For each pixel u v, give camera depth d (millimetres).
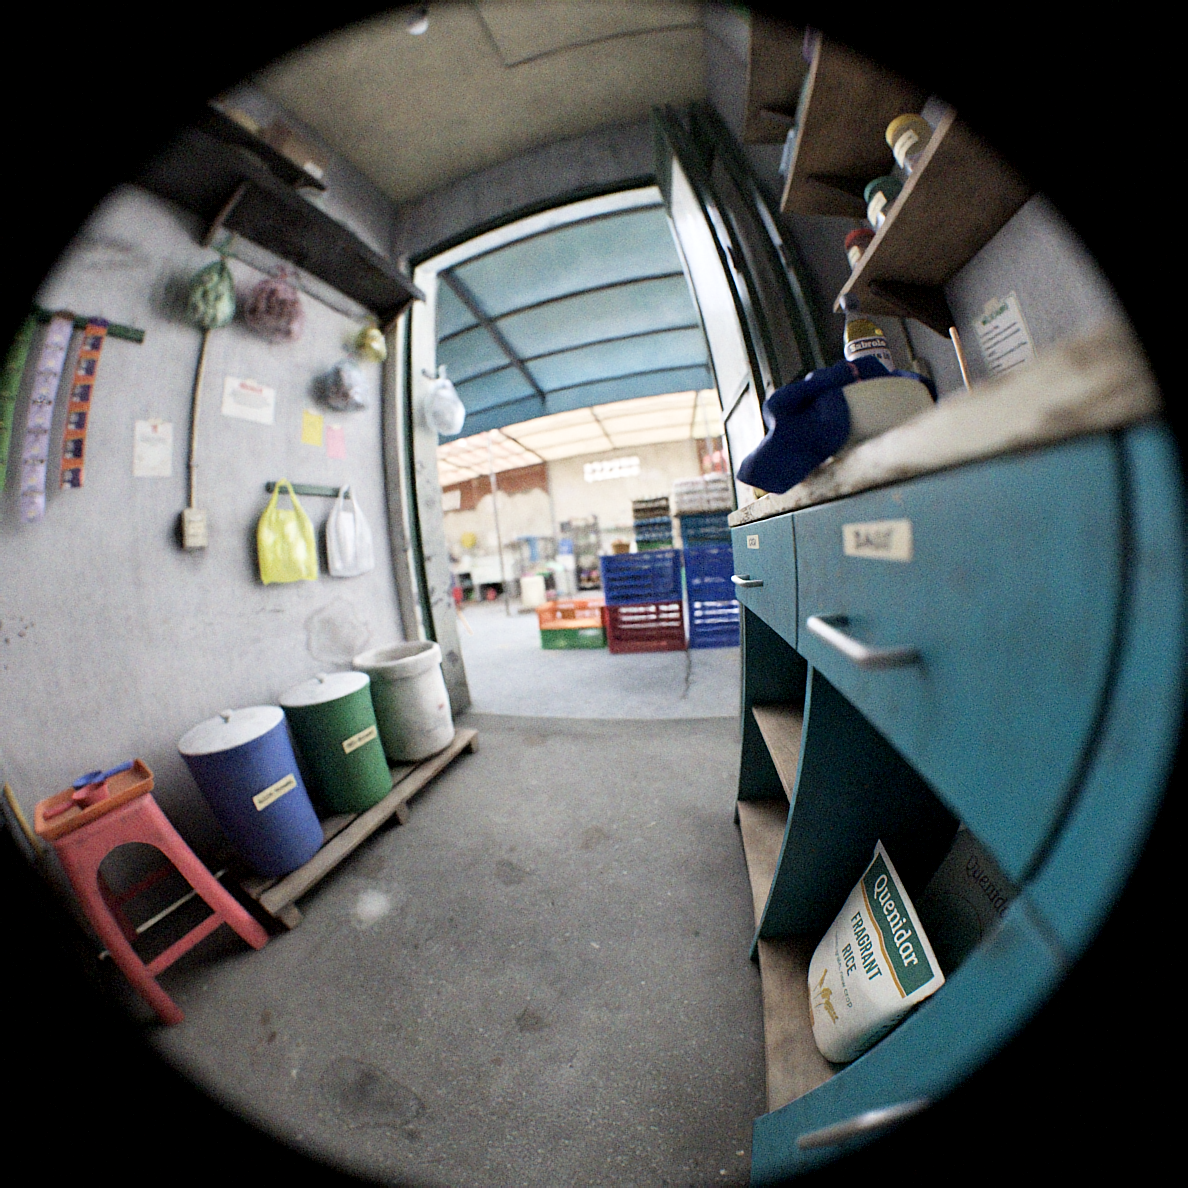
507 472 7653
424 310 1558
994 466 73
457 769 1282
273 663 937
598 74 554
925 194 151
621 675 2204
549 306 2515
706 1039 289
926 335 421
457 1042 305
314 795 938
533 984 441
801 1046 196
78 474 308
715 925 529
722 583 2417
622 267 2015
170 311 437
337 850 702
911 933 170
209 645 719
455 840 880
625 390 3767
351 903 601
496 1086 230
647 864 747
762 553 482
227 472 771
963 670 101
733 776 1046
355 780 878
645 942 521
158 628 567
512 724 1668
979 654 91
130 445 449
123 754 409
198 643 685
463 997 402
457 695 1834
